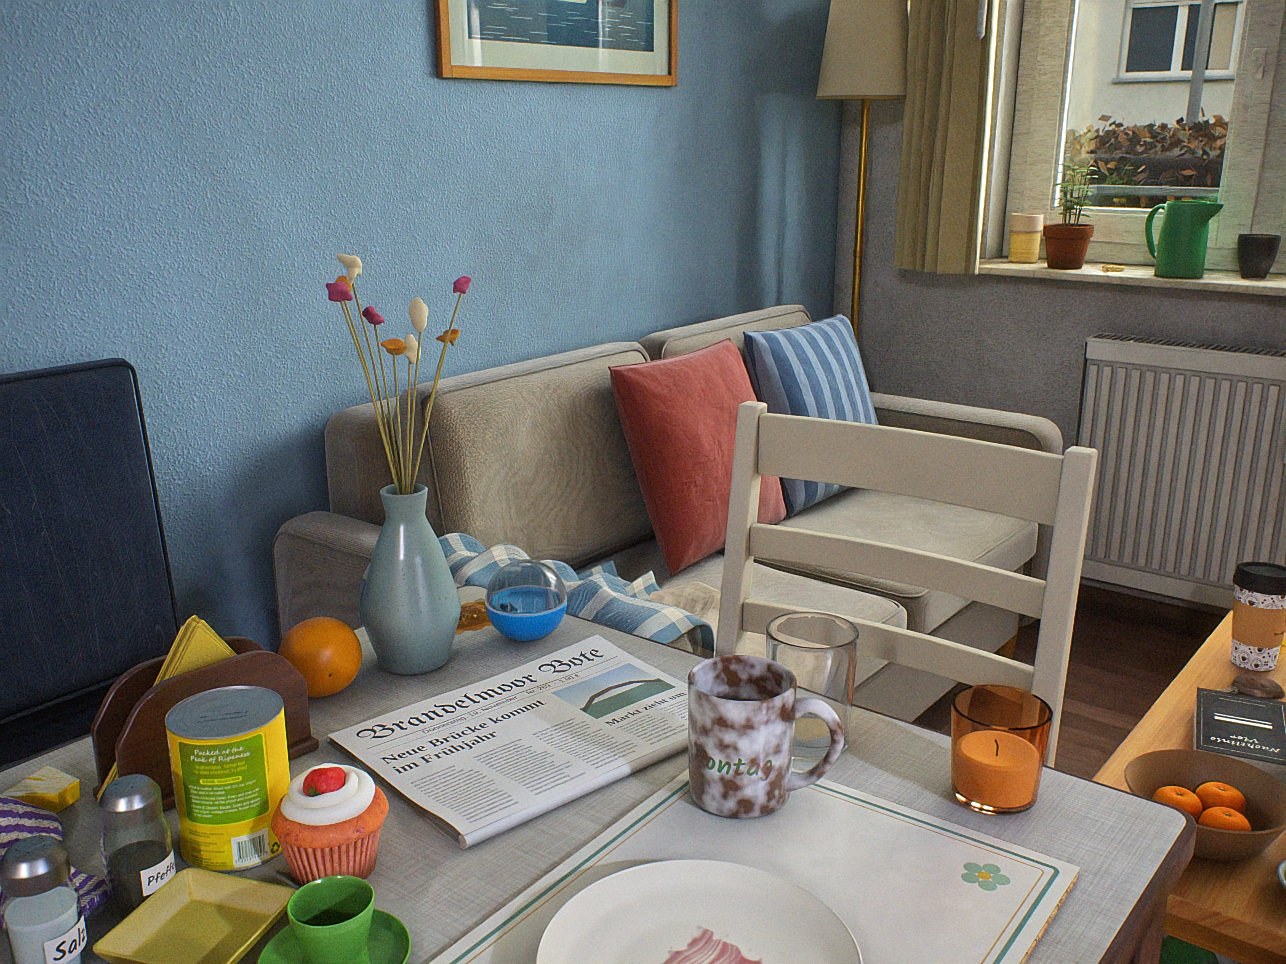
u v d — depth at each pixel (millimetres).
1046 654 1279
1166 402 2827
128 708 904
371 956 737
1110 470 2939
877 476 1394
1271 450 2719
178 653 903
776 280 3183
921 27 2859
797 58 3074
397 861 834
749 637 1918
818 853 836
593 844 846
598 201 2565
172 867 785
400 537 1077
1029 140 3089
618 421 2256
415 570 1077
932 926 762
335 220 2043
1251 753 1549
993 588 1323
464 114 2228
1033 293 3090
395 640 1084
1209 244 2890
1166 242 2757
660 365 2244
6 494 1562
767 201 3082
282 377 2014
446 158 2212
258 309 1955
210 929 758
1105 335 2938
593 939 734
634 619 1580
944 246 2929
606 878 775
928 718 2598
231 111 1857
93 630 1674
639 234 2694
